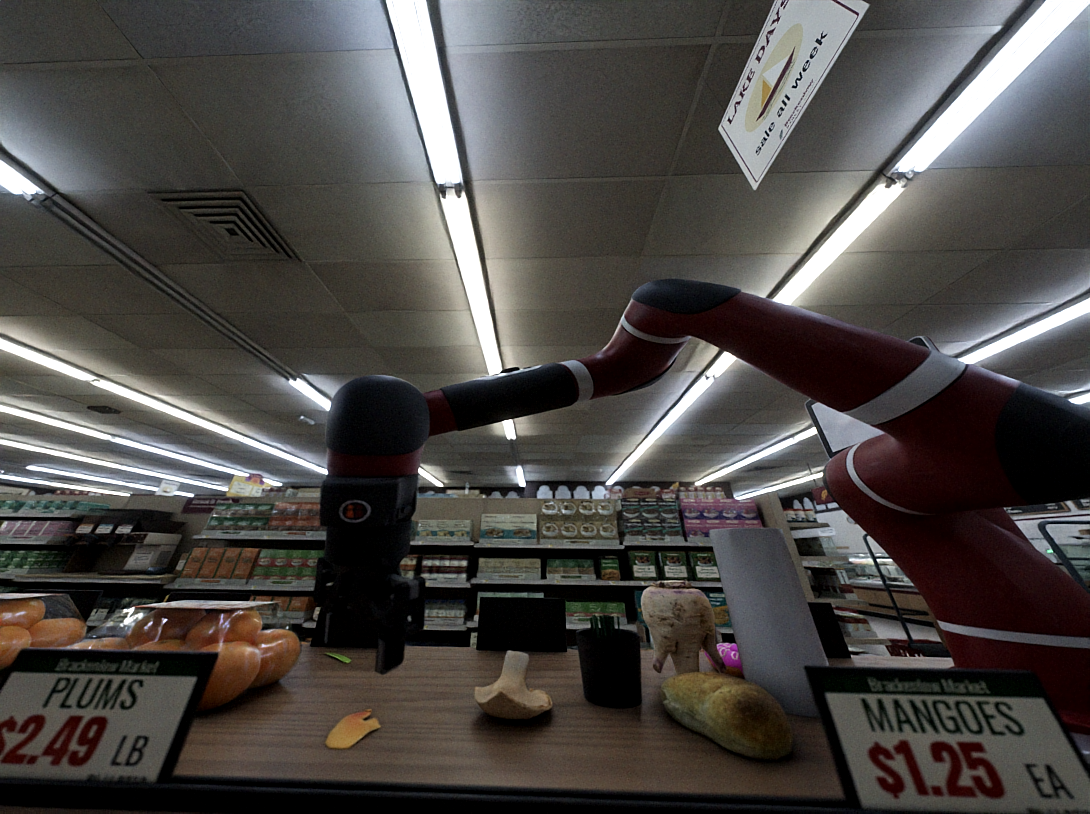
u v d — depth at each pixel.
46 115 1.814
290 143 1.926
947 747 0.234
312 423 5.875
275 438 6.903
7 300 3.169
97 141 1.926
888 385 0.356
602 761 0.289
